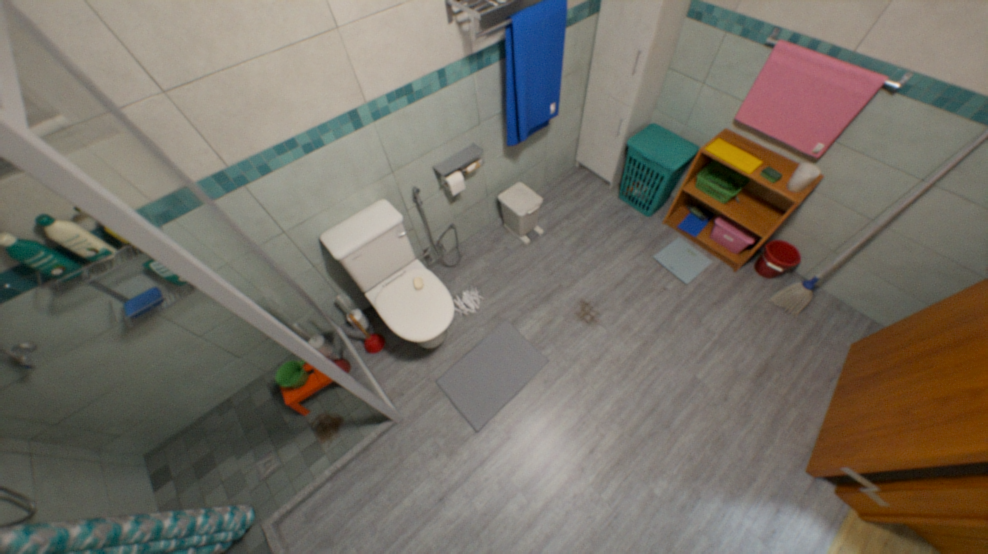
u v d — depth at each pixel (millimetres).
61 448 1630
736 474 1905
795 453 1950
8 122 481
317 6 1270
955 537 1596
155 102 1144
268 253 1742
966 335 1512
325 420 2068
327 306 2242
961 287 1913
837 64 1721
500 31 1842
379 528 1824
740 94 2183
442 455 1996
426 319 1961
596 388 2169
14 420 1445
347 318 2323
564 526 1805
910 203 1874
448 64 1788
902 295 2142
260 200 1558
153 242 676
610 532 1786
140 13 1011
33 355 1350
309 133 1521
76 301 1335
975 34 1429
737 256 2565
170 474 1942
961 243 1813
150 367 1698
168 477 1934
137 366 1652
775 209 2378
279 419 2080
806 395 2111
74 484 1576
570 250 2734
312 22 1289
